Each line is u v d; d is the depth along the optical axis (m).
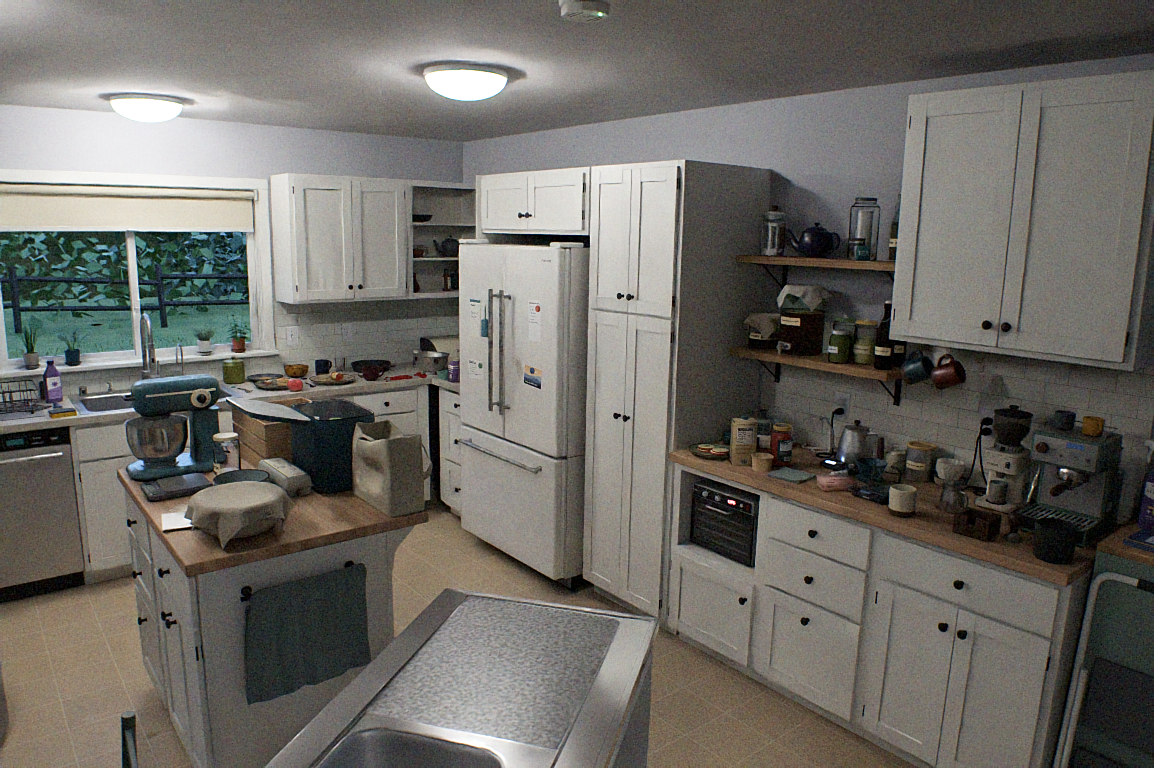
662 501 3.514
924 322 2.753
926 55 2.590
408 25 2.379
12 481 3.651
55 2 2.103
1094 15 2.037
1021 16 2.086
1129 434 2.561
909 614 2.629
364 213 4.866
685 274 3.334
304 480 2.736
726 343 3.571
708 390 3.544
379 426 2.787
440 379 4.951
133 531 2.912
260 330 4.936
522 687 1.737
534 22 2.327
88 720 2.894
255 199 4.716
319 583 2.369
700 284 3.402
